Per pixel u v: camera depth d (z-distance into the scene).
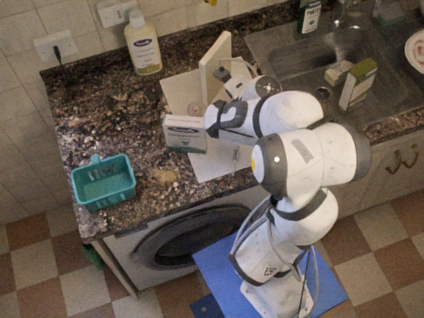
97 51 1.661
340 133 0.872
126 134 1.565
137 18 1.467
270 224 0.979
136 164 1.511
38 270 2.276
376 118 1.569
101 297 2.208
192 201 1.445
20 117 1.797
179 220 1.653
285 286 1.333
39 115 1.825
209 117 1.218
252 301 1.409
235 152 1.466
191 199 1.448
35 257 2.307
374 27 1.765
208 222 1.679
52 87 1.666
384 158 1.815
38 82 1.683
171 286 2.226
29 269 2.279
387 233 2.327
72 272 2.268
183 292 2.212
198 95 1.634
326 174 0.853
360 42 1.809
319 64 1.881
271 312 1.379
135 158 1.521
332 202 0.895
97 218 1.425
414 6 1.822
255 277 1.090
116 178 1.485
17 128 1.841
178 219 1.658
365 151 0.865
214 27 1.735
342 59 1.903
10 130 1.836
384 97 1.766
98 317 2.165
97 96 1.642
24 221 2.399
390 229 2.337
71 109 1.619
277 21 1.792
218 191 1.459
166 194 1.458
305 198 0.884
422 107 1.592
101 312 2.175
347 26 1.770
